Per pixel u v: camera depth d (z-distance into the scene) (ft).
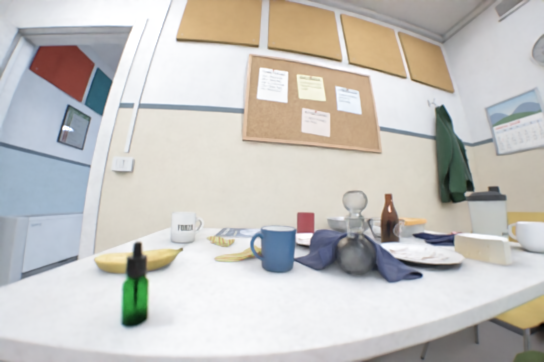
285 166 3.219
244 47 3.582
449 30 4.519
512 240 2.165
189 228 1.729
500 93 3.482
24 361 0.336
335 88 3.670
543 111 2.701
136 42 3.213
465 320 0.553
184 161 2.977
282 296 0.786
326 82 3.664
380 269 0.943
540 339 2.127
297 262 1.292
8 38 2.727
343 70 3.787
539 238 1.036
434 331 0.527
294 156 3.278
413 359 2.314
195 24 3.439
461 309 0.568
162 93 3.135
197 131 3.102
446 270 0.962
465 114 4.354
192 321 0.565
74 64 5.019
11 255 3.145
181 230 1.677
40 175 4.343
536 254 1.033
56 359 0.354
